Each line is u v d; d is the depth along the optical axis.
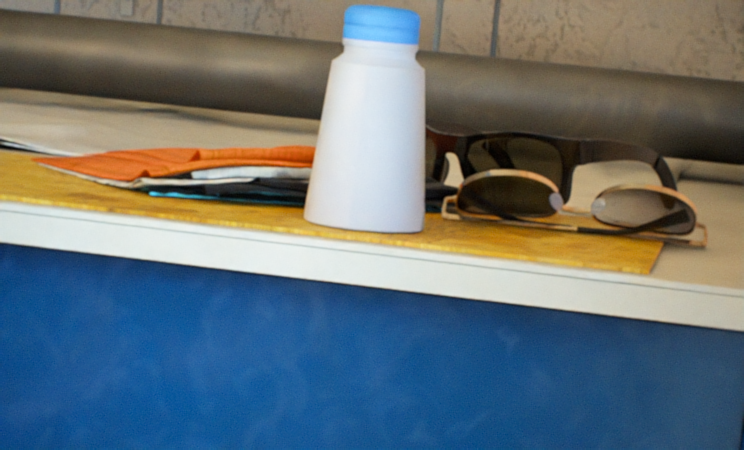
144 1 2.573
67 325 1.028
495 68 1.573
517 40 2.488
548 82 1.560
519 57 2.488
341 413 1.005
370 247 0.970
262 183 1.068
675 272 0.977
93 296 1.024
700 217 1.263
